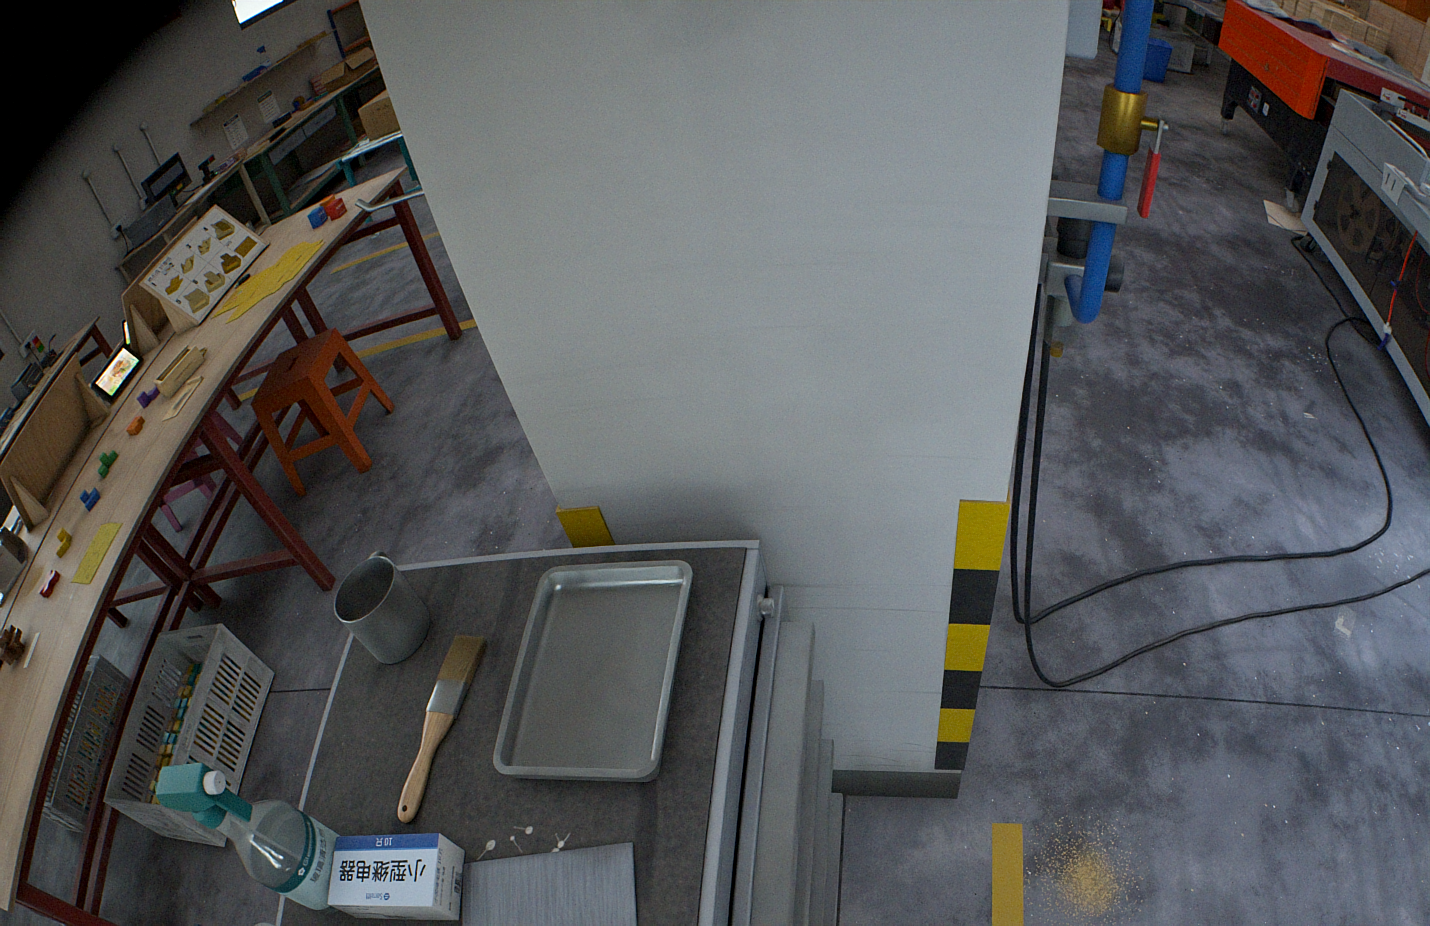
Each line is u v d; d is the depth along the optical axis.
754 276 0.568
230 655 1.591
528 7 0.291
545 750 0.695
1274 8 2.066
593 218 0.494
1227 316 2.288
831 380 0.683
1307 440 2.053
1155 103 3.263
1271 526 1.914
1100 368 2.138
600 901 0.642
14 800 0.799
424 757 0.687
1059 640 1.775
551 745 0.696
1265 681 1.738
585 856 0.657
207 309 1.378
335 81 2.856
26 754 0.836
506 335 0.600
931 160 0.459
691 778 0.687
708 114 0.414
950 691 1.227
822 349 0.647
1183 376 2.139
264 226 2.916
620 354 0.641
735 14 0.331
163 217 2.051
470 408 2.152
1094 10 0.485
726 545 0.784
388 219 1.745
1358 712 1.709
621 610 0.748
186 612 1.922
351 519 2.001
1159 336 2.216
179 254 1.213
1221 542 1.888
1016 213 0.501
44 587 0.976
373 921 0.638
